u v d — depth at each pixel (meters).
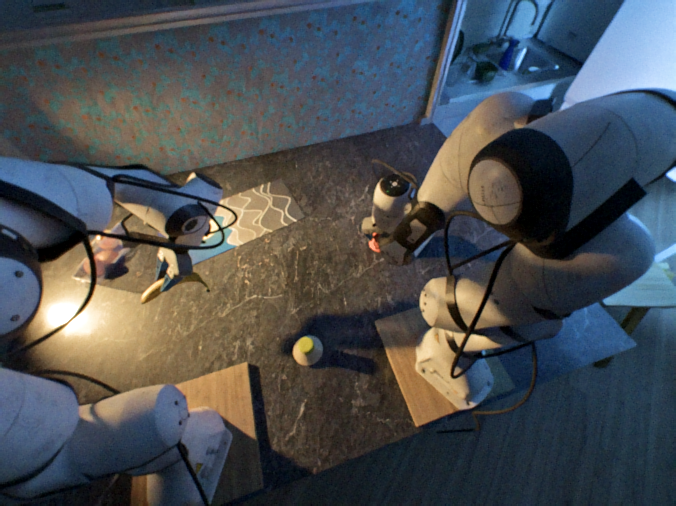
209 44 0.986
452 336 0.620
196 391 0.775
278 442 0.718
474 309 0.459
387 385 0.787
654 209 2.227
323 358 0.833
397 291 0.951
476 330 0.499
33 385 0.315
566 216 0.253
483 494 1.286
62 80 0.943
